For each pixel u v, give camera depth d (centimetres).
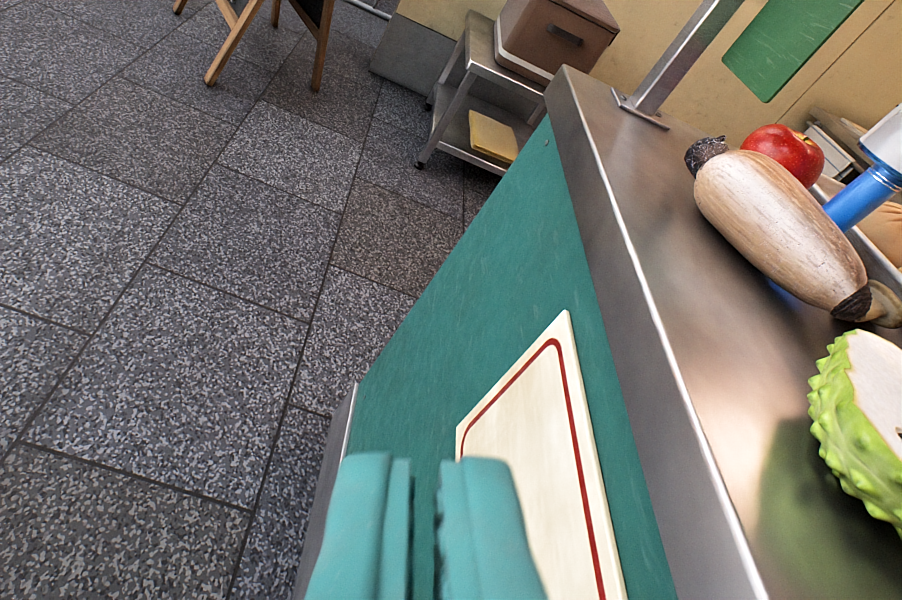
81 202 128.7
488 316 61.2
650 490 28.6
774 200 42.2
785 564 23.4
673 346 31.9
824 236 40.1
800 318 41.4
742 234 43.4
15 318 102.9
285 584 88.8
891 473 24.1
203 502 92.7
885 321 44.8
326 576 6.1
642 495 31.5
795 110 237.9
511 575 6.1
